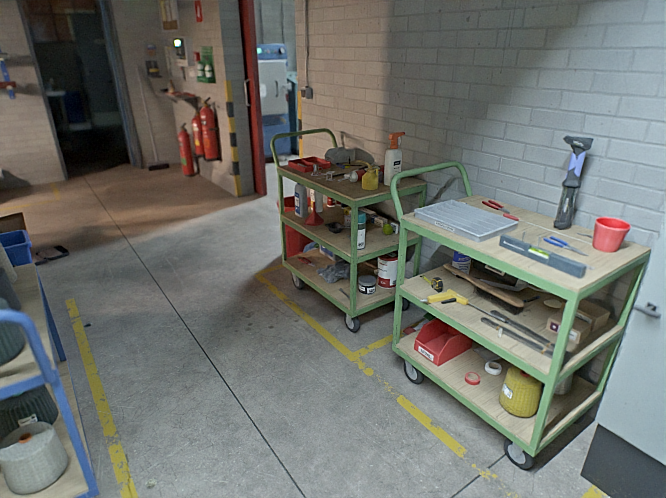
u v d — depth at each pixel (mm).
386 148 2619
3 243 2498
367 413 1983
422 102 2302
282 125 6003
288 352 2377
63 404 1288
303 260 2936
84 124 8678
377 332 2538
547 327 1664
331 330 2558
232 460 1762
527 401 1655
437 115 2242
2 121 4873
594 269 1403
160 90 5541
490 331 1656
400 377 2195
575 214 1787
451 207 1891
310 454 1786
